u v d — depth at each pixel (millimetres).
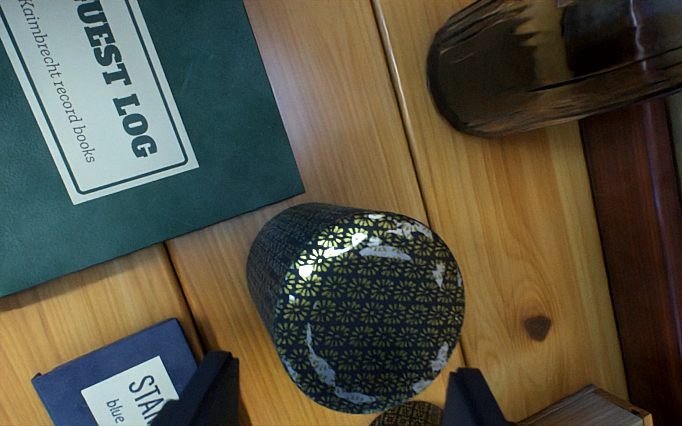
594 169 304
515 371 304
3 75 178
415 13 257
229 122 208
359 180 254
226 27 204
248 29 207
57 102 184
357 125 250
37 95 182
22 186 183
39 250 187
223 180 209
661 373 308
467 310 286
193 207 206
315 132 243
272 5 230
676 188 271
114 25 189
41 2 180
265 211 237
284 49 233
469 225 281
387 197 260
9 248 183
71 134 187
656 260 283
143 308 221
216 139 207
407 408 267
